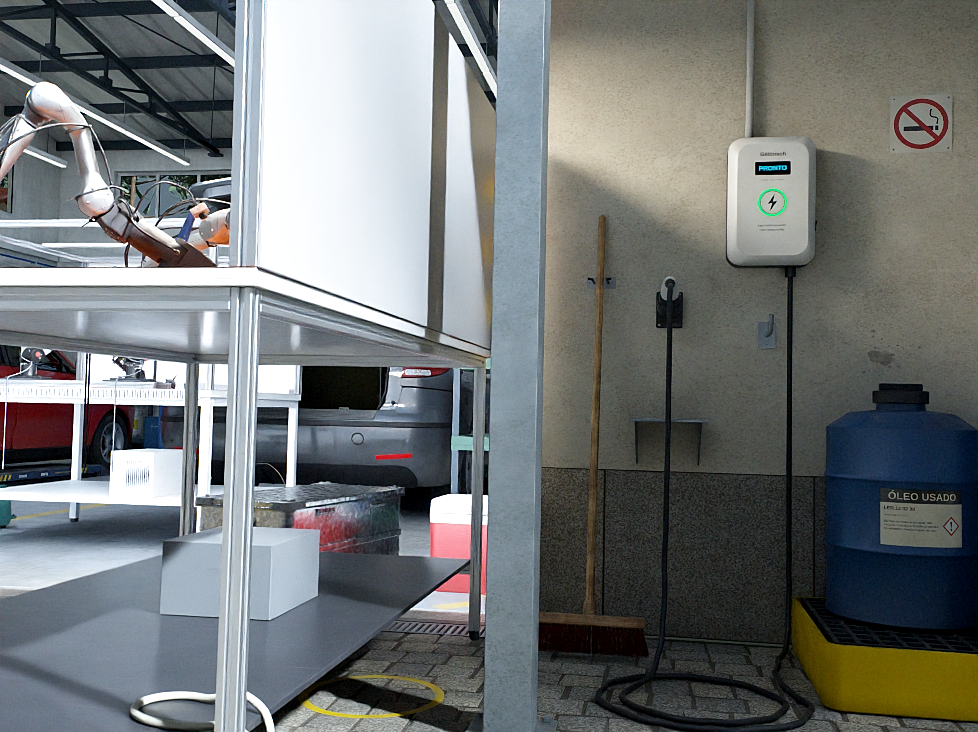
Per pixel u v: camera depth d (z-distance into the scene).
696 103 3.028
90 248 13.518
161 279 1.307
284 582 2.111
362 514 3.698
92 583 2.424
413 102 2.026
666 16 3.058
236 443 1.295
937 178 2.895
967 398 2.850
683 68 3.041
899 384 2.626
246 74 1.306
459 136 2.466
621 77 3.073
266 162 1.297
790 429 2.861
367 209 1.728
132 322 1.916
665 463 2.613
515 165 2.044
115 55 10.774
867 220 2.923
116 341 2.531
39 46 9.494
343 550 3.577
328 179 1.531
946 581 2.429
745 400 2.958
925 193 2.898
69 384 4.428
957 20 2.907
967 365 2.855
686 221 3.016
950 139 2.891
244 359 1.291
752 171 2.872
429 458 5.548
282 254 1.353
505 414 2.022
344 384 6.444
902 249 2.902
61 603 2.181
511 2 2.063
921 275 2.889
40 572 3.869
